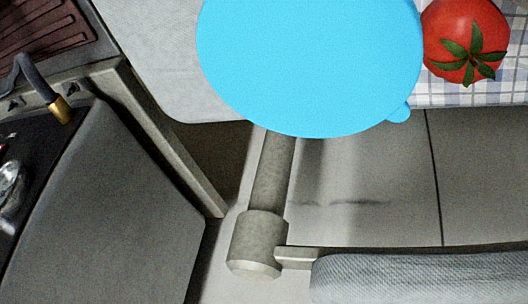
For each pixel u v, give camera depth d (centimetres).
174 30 22.8
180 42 23.6
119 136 30.3
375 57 11.1
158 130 34.2
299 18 10.5
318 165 52.8
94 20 25.6
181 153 38.1
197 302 42.8
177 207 39.2
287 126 14.9
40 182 21.9
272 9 10.4
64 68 31.0
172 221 38.0
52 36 26.9
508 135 45.7
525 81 20.0
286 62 12.1
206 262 46.7
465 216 40.2
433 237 39.9
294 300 39.9
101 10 22.0
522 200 38.5
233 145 61.0
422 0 17.7
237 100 14.1
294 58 11.8
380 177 48.2
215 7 10.6
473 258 19.9
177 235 38.7
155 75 26.7
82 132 26.0
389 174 48.1
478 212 39.9
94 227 26.4
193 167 40.5
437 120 51.9
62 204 23.2
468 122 49.8
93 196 26.6
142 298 31.3
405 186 46.0
